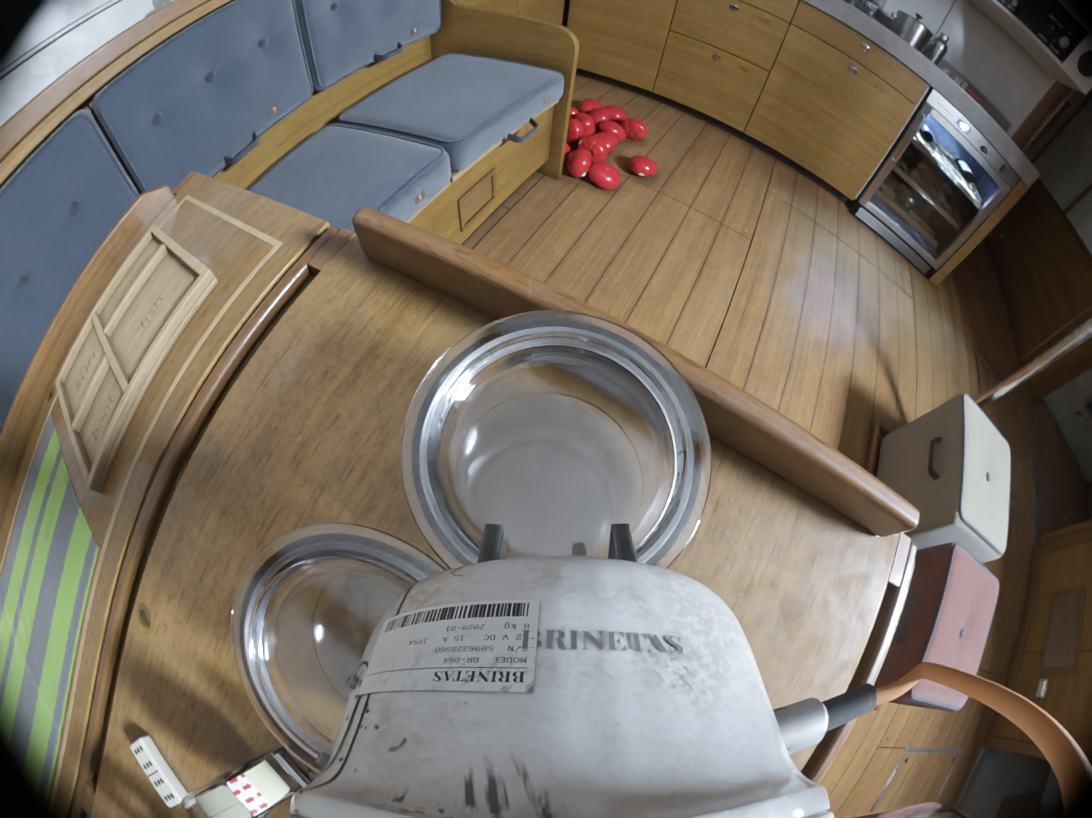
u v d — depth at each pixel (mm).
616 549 92
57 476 144
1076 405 1056
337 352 211
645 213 1248
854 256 1334
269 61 477
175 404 188
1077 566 554
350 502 184
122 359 187
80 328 196
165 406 186
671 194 1302
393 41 735
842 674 165
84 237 298
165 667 124
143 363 178
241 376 200
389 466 192
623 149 1380
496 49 883
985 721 603
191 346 203
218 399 204
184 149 435
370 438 196
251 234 239
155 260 213
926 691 409
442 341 218
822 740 157
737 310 1141
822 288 1229
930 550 605
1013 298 1490
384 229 200
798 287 1212
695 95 1403
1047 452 1172
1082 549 558
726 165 1425
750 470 207
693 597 64
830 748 146
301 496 181
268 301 219
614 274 1140
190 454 190
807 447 176
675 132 1478
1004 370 1307
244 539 168
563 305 189
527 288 191
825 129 1189
